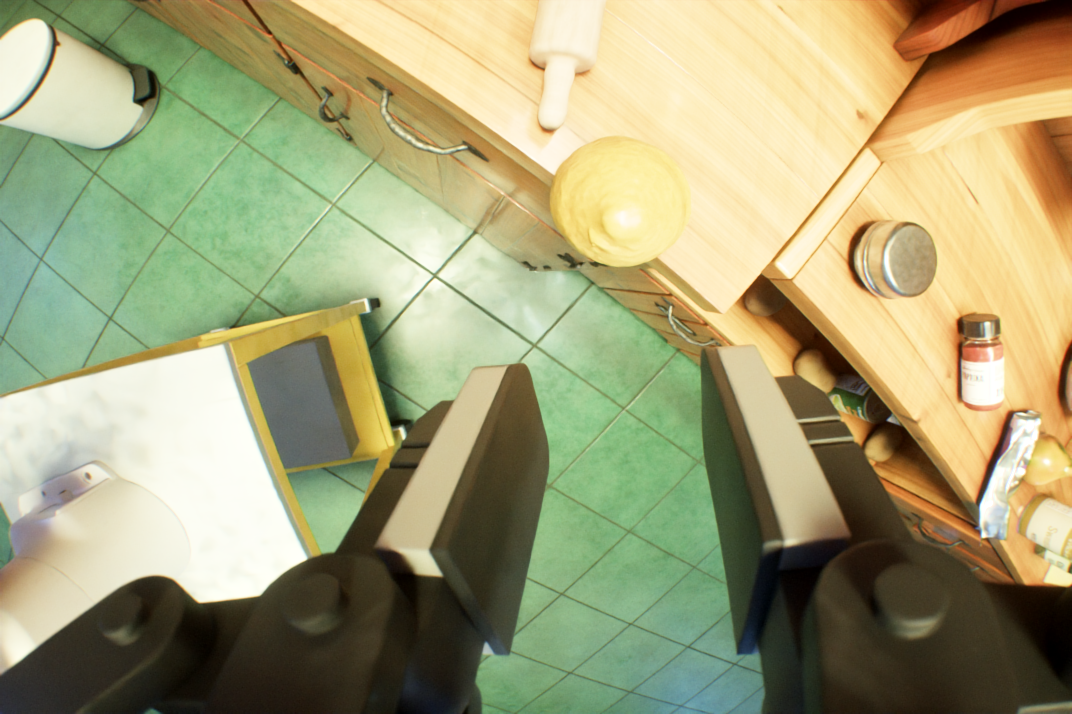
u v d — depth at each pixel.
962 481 0.434
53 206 0.940
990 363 0.355
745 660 1.654
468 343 1.215
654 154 0.217
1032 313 0.409
